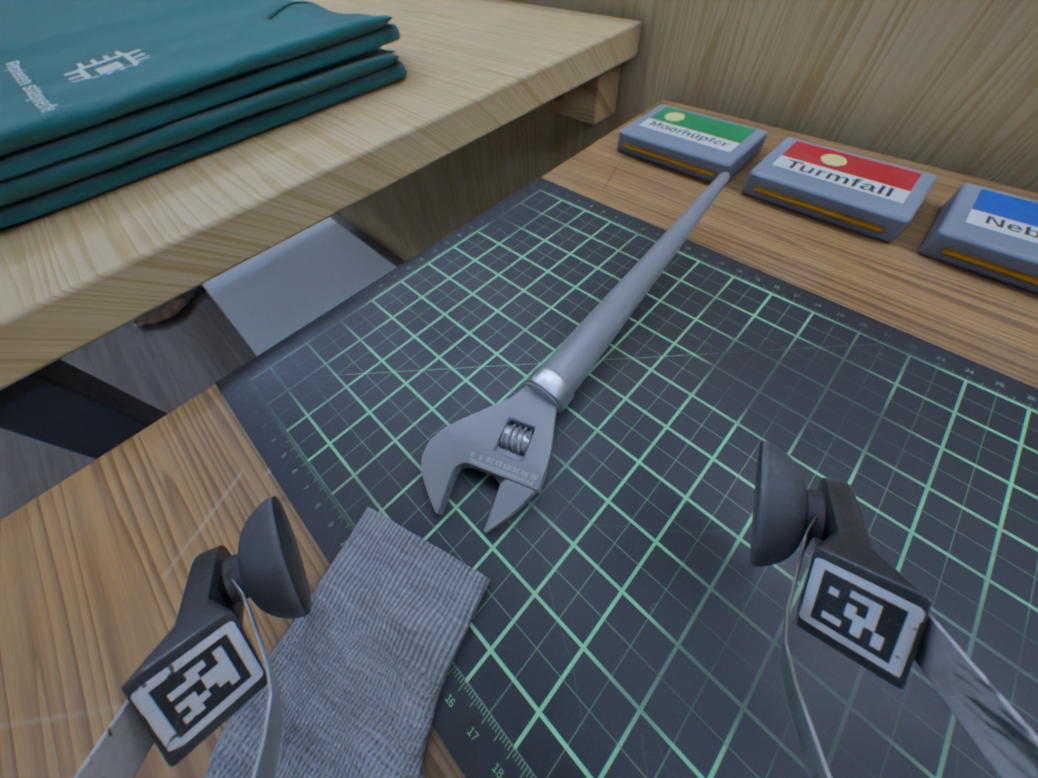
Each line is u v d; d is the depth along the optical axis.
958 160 0.301
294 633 0.140
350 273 1.324
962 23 0.260
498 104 0.311
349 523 0.167
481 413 0.177
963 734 0.117
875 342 0.204
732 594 0.142
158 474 0.190
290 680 0.132
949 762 0.114
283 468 0.184
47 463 1.031
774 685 0.127
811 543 0.150
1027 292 0.221
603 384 0.200
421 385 0.208
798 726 0.065
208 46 0.295
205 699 0.082
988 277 0.229
